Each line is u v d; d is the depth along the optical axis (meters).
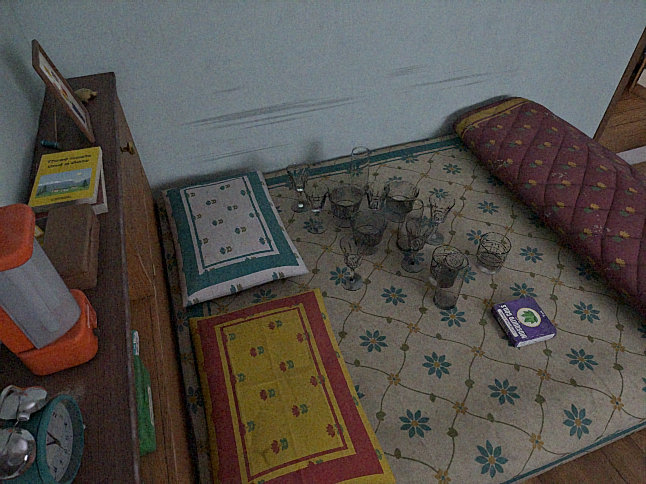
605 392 1.077
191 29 1.304
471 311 1.260
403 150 1.823
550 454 1.018
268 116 1.581
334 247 1.438
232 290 1.255
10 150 0.888
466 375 1.122
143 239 1.136
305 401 0.967
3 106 0.908
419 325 1.228
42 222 0.826
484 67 1.761
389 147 1.838
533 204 1.471
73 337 0.597
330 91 1.599
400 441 0.999
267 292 1.310
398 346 1.182
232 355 1.055
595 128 2.256
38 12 1.149
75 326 0.609
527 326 1.189
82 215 0.780
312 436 0.916
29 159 0.980
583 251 1.318
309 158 1.766
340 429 0.934
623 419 1.069
